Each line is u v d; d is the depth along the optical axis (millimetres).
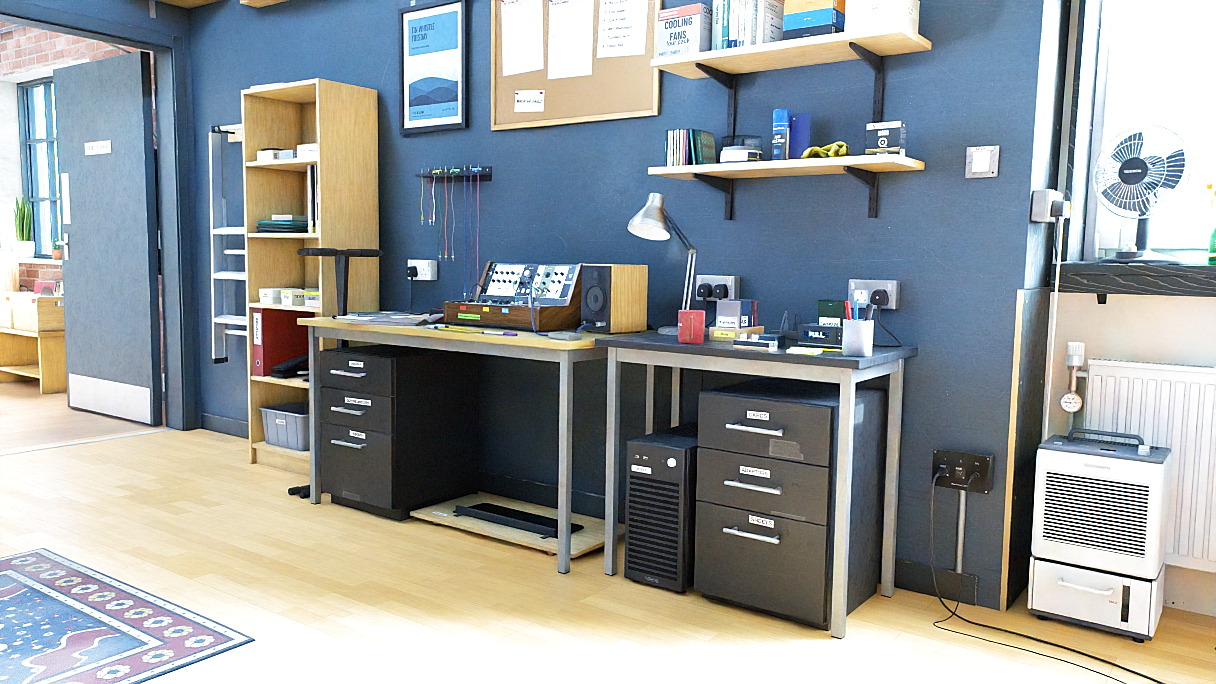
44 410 5643
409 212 4020
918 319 2729
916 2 2598
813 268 2915
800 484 2443
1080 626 2551
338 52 4231
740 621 2529
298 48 4404
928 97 2671
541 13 3491
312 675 2174
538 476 3671
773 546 2503
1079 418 2818
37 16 4345
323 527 3330
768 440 2491
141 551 3048
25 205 7319
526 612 2567
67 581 2758
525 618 2524
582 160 3435
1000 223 2577
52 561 2930
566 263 3513
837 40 2545
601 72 3343
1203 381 2548
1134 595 2435
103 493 3760
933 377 2714
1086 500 2484
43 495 3722
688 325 2656
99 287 5400
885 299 2715
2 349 6749
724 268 3106
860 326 2370
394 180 4064
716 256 3121
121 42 4737
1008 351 2587
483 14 3683
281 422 4179
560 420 2842
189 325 5031
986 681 2204
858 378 2414
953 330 2671
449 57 3795
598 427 3473
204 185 4966
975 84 2593
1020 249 2547
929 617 2586
